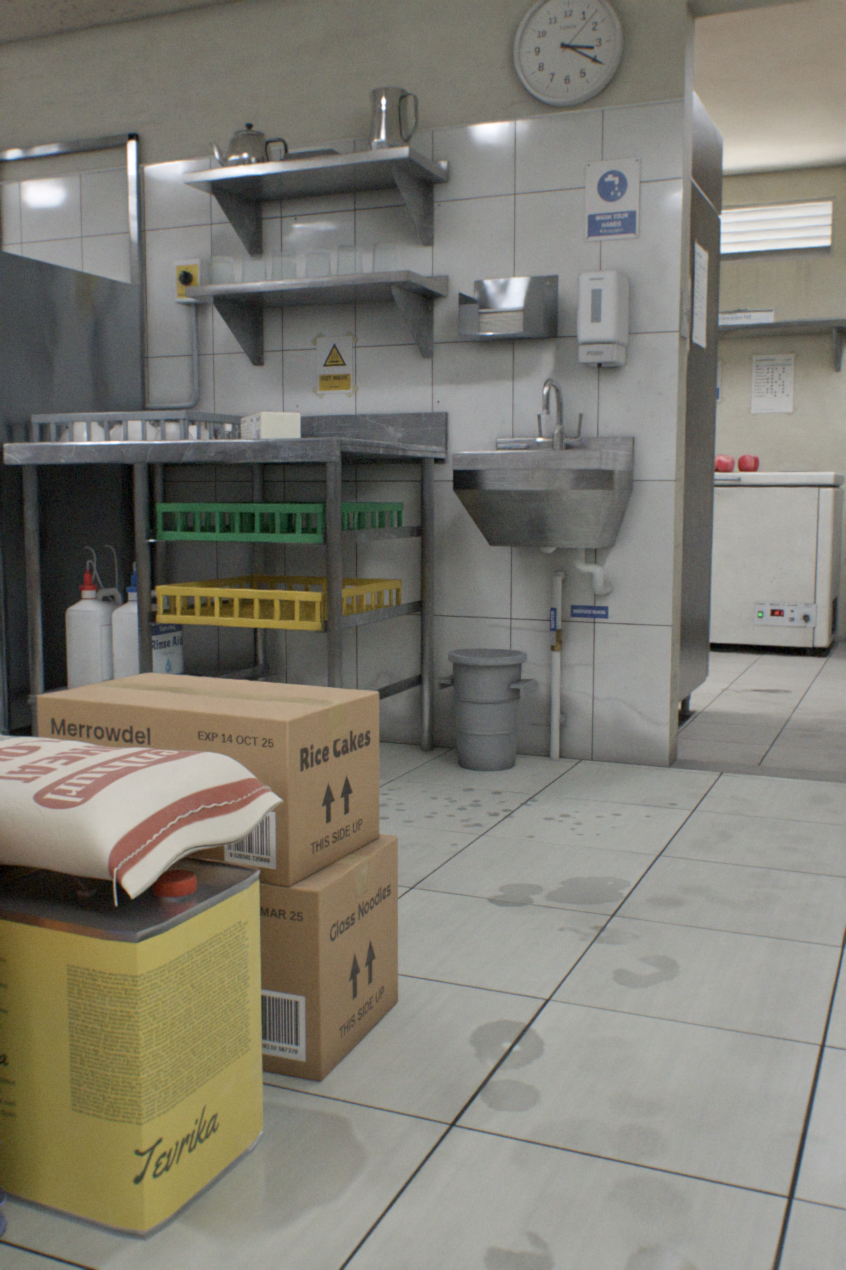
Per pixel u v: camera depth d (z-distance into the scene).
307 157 3.384
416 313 3.471
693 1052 1.669
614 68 3.235
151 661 3.247
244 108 3.700
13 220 4.077
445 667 3.632
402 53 3.486
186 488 3.920
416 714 3.685
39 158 4.012
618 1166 1.386
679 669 3.778
